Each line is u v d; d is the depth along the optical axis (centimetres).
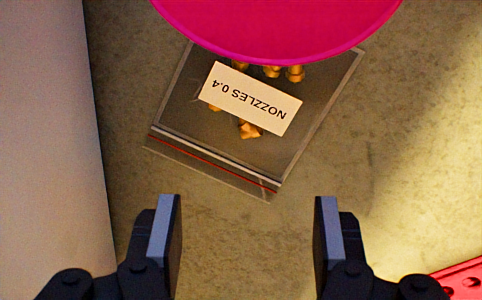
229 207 38.6
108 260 40.3
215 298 43.3
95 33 33.5
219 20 21.0
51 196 30.9
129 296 19.8
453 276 37.7
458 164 34.4
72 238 34.1
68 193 32.9
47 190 30.4
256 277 41.6
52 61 29.3
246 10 20.6
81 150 34.0
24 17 26.2
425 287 19.8
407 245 38.1
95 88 35.4
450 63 31.2
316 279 23.5
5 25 24.7
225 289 42.7
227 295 43.0
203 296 43.4
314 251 24.5
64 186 32.3
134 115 36.0
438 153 34.2
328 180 36.4
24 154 27.7
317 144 35.1
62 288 20.0
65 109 31.4
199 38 21.5
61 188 32.0
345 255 22.2
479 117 32.6
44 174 29.9
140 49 33.6
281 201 37.8
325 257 21.4
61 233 32.6
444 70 31.5
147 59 33.9
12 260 27.6
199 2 20.7
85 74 33.4
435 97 32.4
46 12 28.1
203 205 38.9
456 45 30.6
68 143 32.2
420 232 37.4
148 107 35.6
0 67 24.8
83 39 32.5
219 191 38.1
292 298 42.2
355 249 22.4
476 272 37.2
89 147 35.1
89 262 37.0
